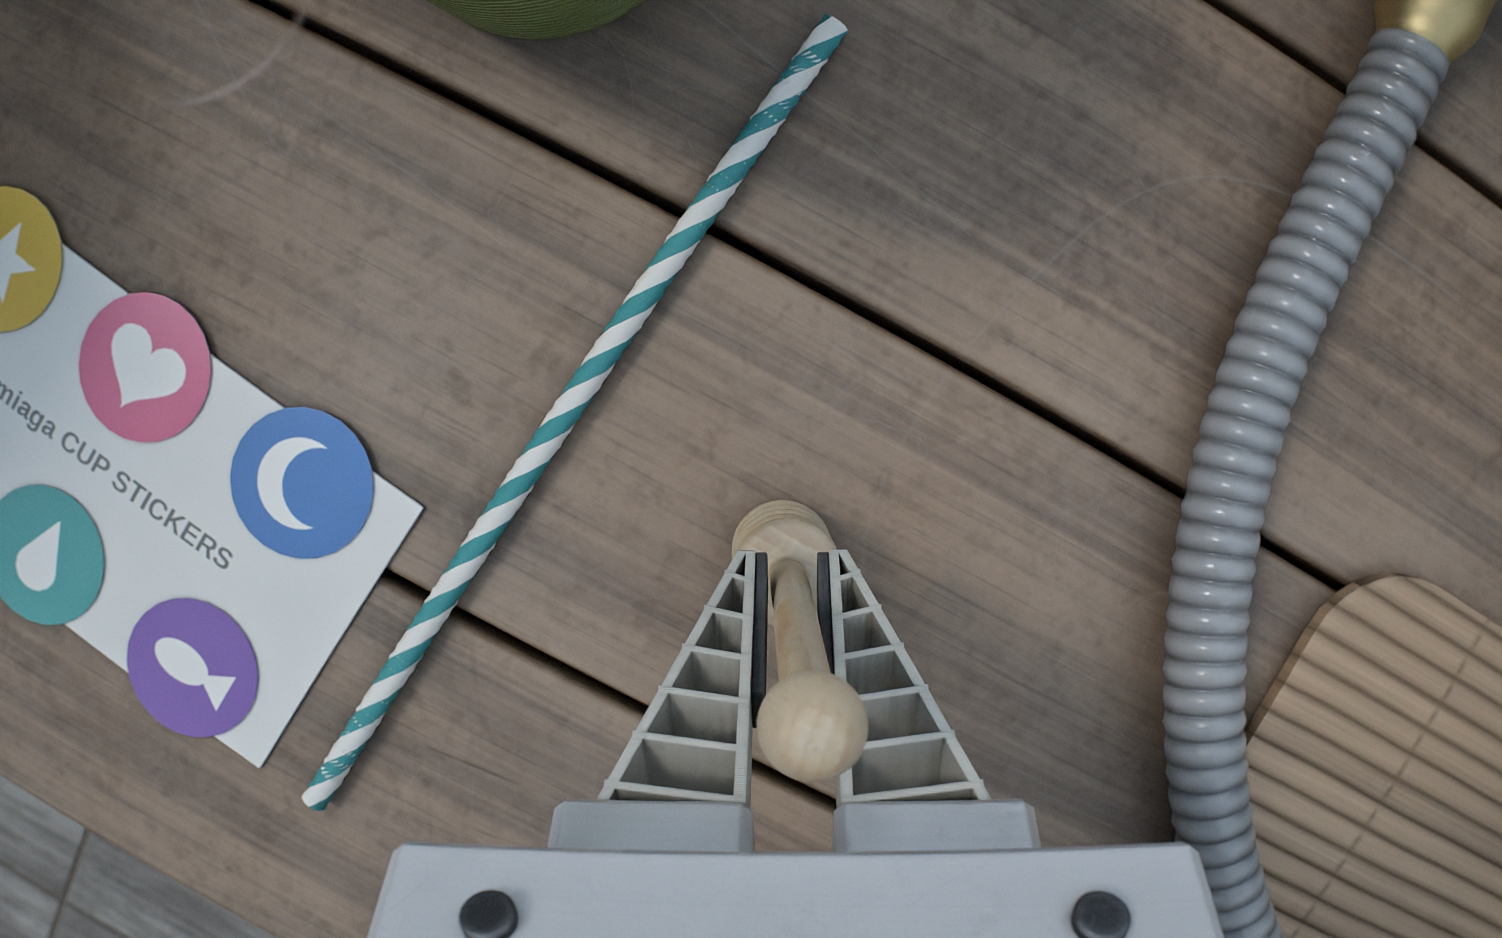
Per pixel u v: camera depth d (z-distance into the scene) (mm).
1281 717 224
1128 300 217
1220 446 206
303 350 216
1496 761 226
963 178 213
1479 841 229
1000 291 216
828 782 229
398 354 217
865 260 215
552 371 218
